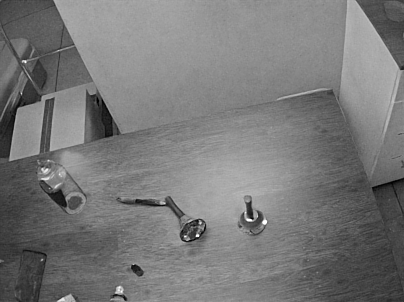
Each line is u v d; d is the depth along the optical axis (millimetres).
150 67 1603
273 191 1116
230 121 1263
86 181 1230
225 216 1100
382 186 1832
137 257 1074
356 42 1491
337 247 999
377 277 935
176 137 1263
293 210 1076
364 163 1745
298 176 1127
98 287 1041
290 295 955
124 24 1415
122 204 1168
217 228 1085
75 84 2523
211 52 1591
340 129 1185
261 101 1869
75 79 2549
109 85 1642
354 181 1089
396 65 1186
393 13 1247
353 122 1783
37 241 1143
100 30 1416
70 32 1395
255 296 969
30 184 1259
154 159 1233
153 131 1290
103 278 1054
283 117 1240
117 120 1820
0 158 2307
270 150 1186
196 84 1720
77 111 1778
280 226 1059
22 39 2336
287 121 1230
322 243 1013
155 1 1359
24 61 2000
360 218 1029
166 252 1070
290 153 1170
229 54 1613
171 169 1205
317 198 1082
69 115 1774
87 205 1184
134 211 1150
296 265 994
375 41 1303
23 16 3116
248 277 999
